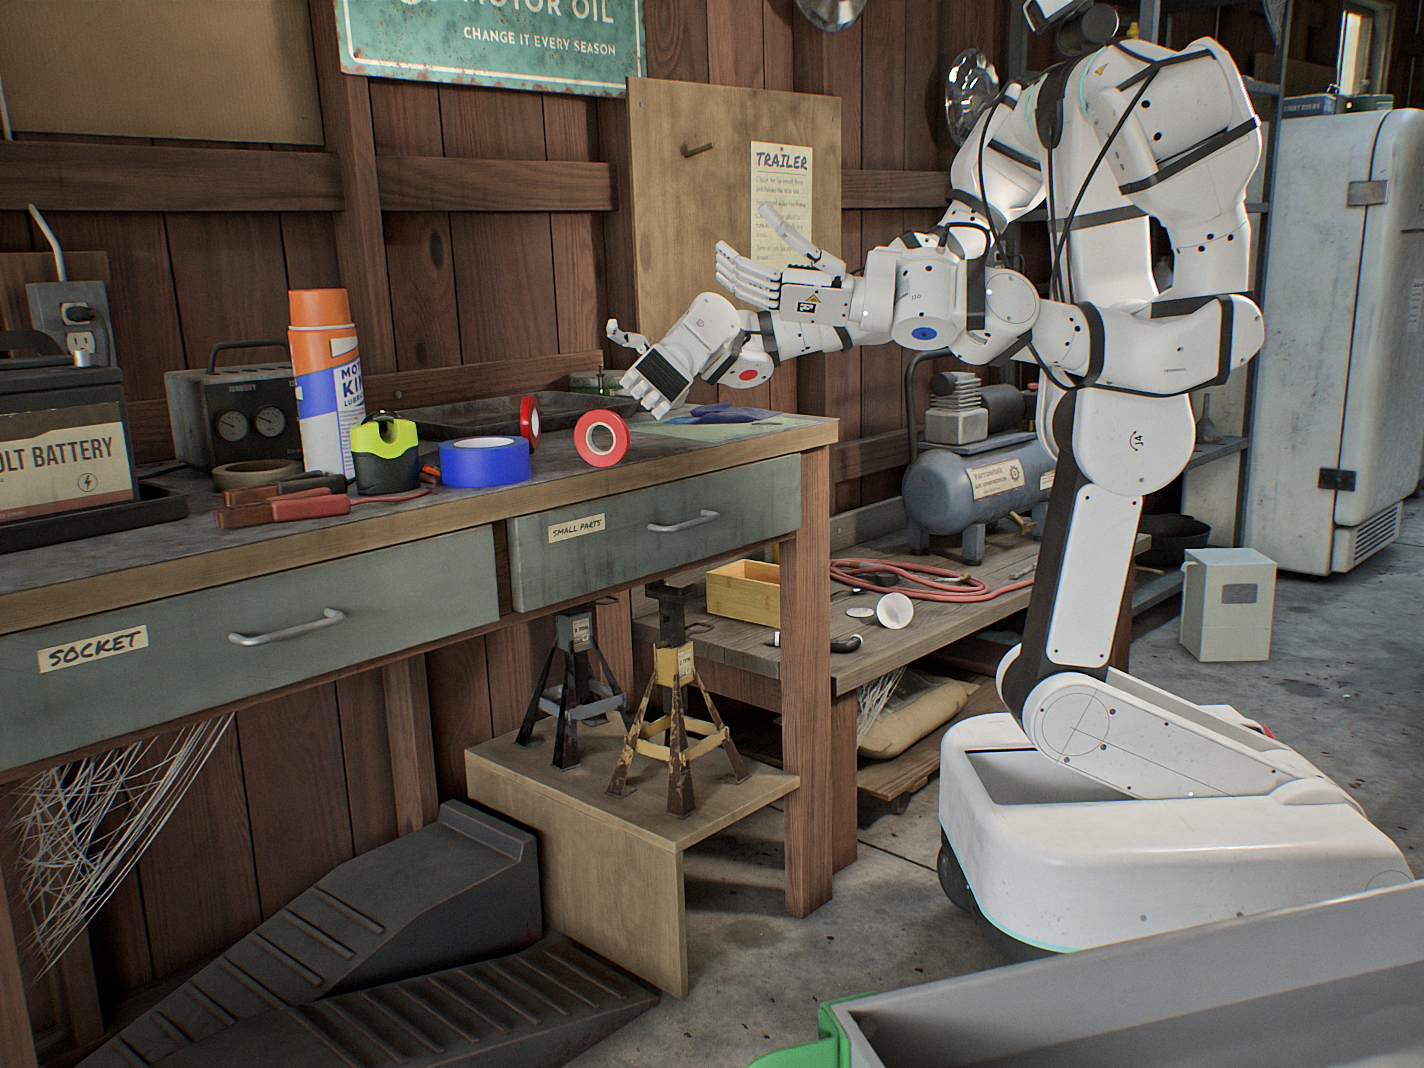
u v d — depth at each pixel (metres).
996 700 2.904
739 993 1.966
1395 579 4.090
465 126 2.190
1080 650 1.756
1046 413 1.833
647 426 1.967
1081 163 1.569
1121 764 1.759
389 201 2.050
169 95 1.807
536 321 2.370
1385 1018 0.742
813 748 2.118
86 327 1.649
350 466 1.562
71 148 1.688
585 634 2.201
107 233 1.778
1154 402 1.615
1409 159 3.677
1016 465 2.915
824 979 1.996
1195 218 1.408
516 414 2.123
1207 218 1.406
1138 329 1.440
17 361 1.337
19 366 1.338
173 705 1.249
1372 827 1.675
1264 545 4.137
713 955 2.071
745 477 1.853
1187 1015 0.747
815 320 1.453
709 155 2.507
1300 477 4.013
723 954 2.073
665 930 1.944
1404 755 2.767
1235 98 1.365
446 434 1.879
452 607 1.486
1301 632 3.597
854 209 3.055
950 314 1.380
